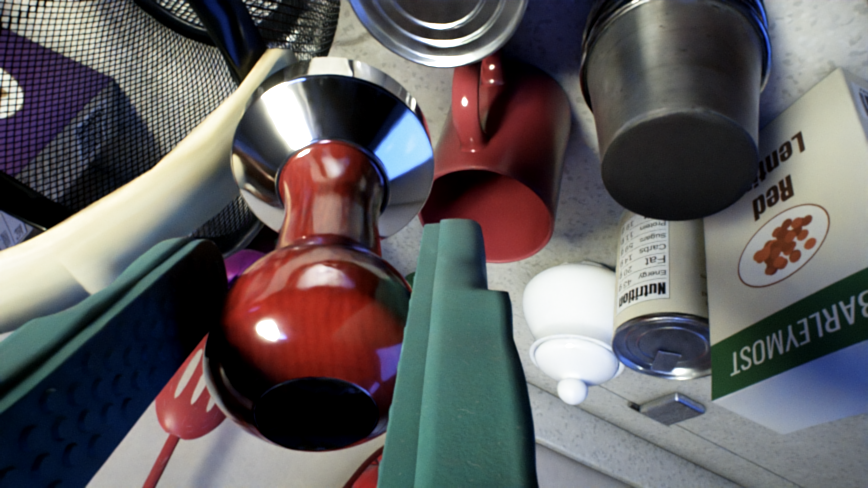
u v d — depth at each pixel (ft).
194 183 0.606
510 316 0.239
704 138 0.701
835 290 0.801
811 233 0.887
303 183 0.457
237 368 0.311
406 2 0.745
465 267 0.288
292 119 0.482
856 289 0.771
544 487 2.077
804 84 1.040
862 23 0.942
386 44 0.788
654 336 1.176
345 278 0.322
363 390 0.318
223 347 0.314
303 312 0.304
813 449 2.070
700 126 0.689
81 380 0.244
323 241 0.356
